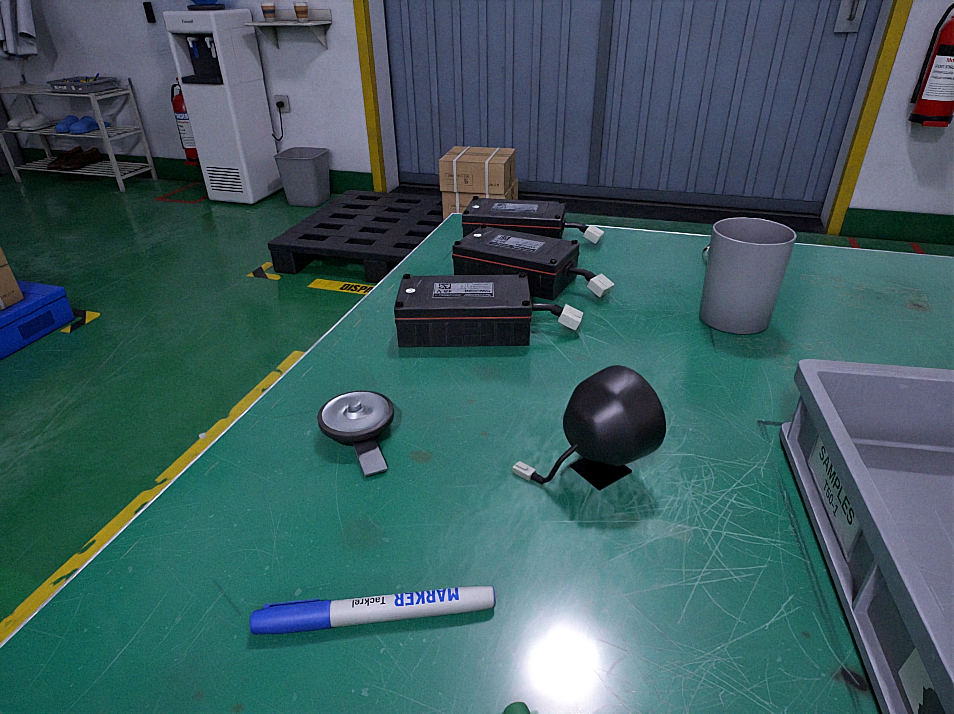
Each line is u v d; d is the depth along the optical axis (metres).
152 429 1.770
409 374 0.579
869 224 2.914
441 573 0.385
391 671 0.331
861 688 0.319
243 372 2.020
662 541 0.404
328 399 0.547
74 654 0.342
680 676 0.326
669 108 3.177
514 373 0.578
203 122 3.315
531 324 0.659
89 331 2.275
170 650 0.344
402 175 3.807
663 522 0.418
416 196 3.162
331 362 0.600
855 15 2.747
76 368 2.057
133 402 1.885
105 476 1.604
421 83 3.497
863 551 0.351
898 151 2.739
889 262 0.784
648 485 0.449
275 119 3.574
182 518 0.428
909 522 0.404
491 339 0.617
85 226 3.264
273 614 0.345
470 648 0.342
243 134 3.332
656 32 3.017
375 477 0.460
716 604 0.363
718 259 0.611
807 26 2.834
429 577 0.383
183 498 0.445
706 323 0.652
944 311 0.670
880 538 0.319
